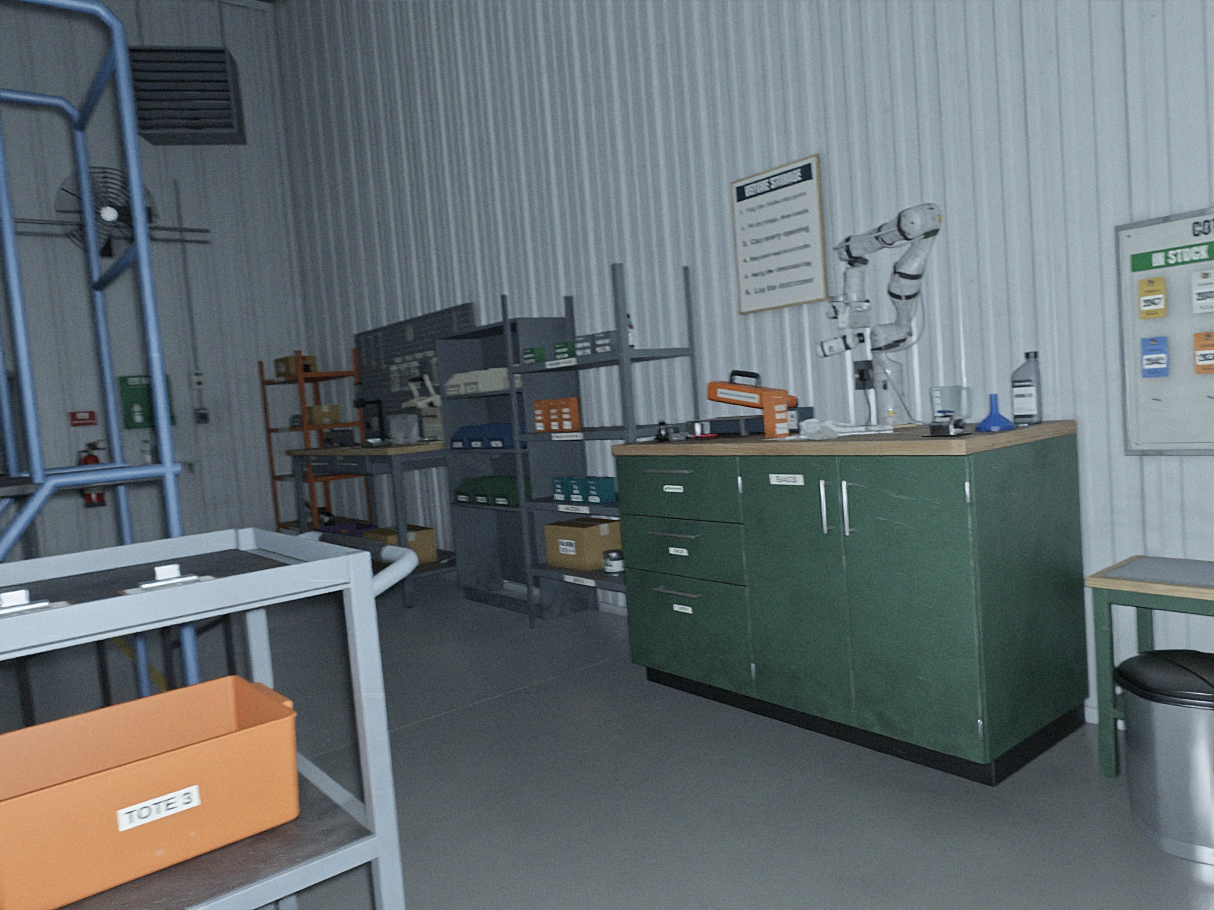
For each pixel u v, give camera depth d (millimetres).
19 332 1565
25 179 5938
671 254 3718
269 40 6954
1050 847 1896
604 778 2426
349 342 6531
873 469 2297
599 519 4102
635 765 2495
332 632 4371
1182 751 1787
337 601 5116
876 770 2337
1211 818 1771
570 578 3833
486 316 4955
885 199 2892
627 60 3806
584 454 4311
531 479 4194
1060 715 2398
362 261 6163
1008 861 1856
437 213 5270
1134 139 2284
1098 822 1982
